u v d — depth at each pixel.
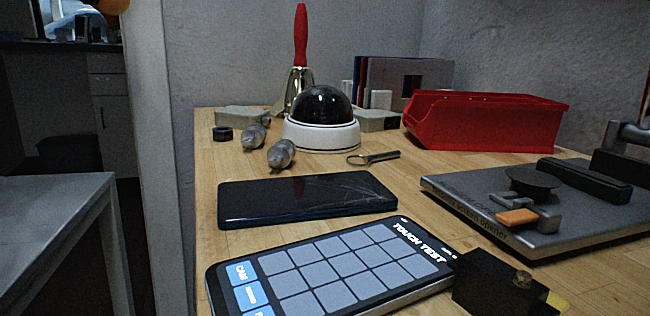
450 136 0.480
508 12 0.613
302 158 0.427
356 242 0.238
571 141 0.524
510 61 0.616
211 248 0.240
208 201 0.307
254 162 0.406
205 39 0.678
